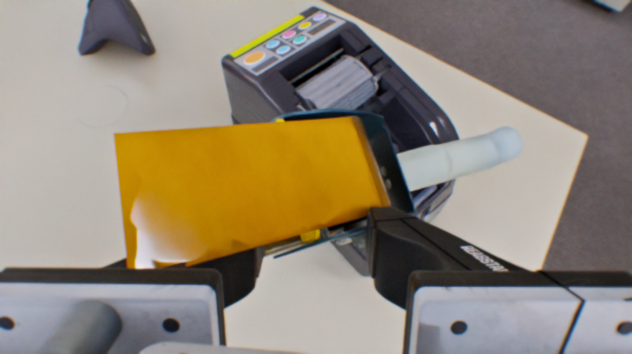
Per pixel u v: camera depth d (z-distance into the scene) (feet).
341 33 1.303
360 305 1.377
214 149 0.401
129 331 0.251
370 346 1.324
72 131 1.568
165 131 0.378
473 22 5.517
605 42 5.571
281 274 1.400
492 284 0.258
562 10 5.778
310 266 1.420
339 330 1.337
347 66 1.285
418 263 0.393
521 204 1.595
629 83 5.278
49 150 1.526
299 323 1.336
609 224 4.362
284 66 1.225
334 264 1.430
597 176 4.613
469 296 0.246
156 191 0.357
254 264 0.442
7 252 1.354
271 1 1.956
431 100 1.256
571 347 0.251
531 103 4.992
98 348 0.222
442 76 1.843
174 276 0.265
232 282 0.418
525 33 5.511
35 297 0.244
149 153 0.364
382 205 0.507
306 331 1.327
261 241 0.399
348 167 0.495
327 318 1.350
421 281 0.261
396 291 0.420
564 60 5.355
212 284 0.260
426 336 0.250
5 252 1.354
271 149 0.439
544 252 1.516
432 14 5.516
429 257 0.379
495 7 5.684
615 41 5.597
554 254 4.159
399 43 1.908
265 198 0.416
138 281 0.260
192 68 1.745
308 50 1.259
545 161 1.691
